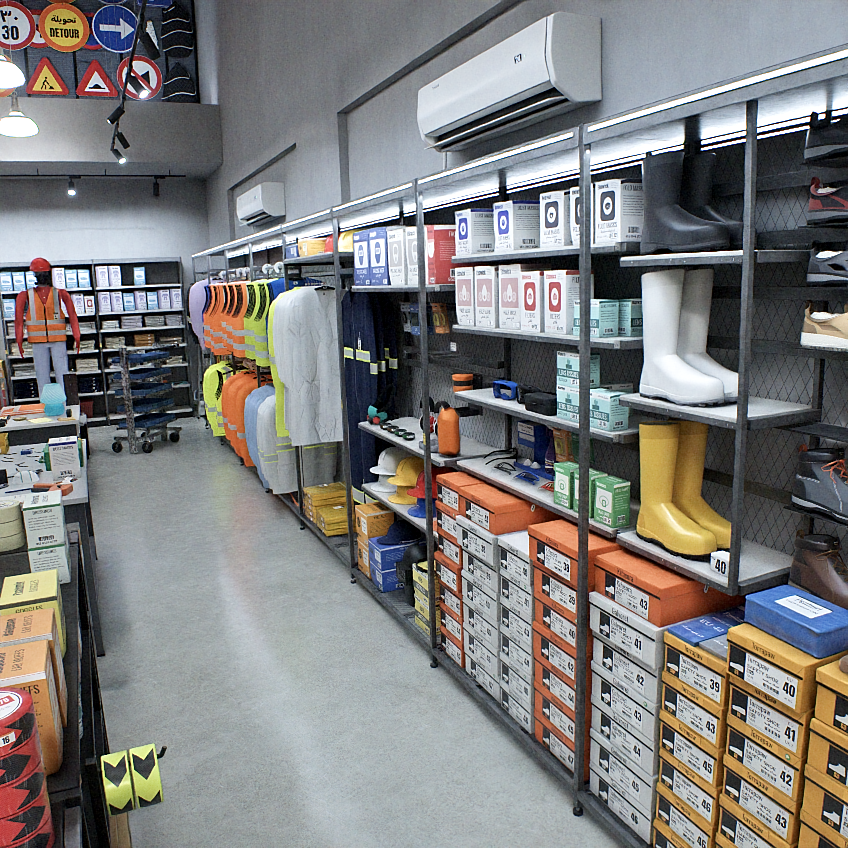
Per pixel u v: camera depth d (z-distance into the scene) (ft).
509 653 9.592
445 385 13.706
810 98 5.602
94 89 32.258
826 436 5.882
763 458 7.189
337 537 17.846
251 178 27.243
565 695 8.472
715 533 7.138
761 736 5.834
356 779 9.033
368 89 15.550
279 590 14.835
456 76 11.006
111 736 10.013
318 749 9.657
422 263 10.527
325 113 18.225
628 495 8.042
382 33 14.586
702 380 6.687
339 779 9.041
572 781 8.361
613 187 7.412
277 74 21.834
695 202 6.992
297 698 10.895
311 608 13.963
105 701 10.897
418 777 9.036
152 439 27.453
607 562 7.521
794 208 6.655
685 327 7.234
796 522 7.011
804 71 4.729
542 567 8.615
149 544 17.724
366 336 14.714
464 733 9.911
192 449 28.081
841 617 5.564
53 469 12.762
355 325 15.181
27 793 3.413
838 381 6.447
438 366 13.297
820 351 6.300
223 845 7.957
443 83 11.401
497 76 9.932
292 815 8.419
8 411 22.115
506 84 9.803
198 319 28.207
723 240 6.384
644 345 7.267
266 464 19.134
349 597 14.407
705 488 8.063
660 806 7.096
